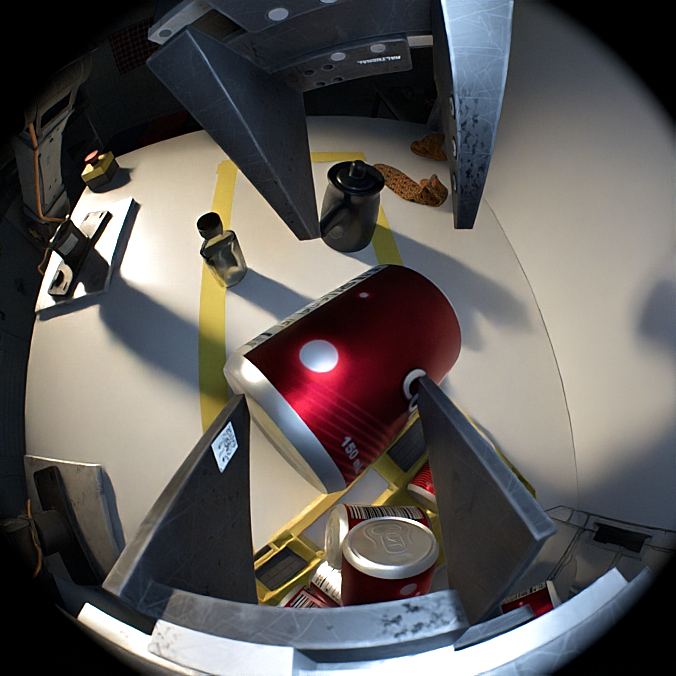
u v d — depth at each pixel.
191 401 0.279
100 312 0.294
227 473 0.067
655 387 0.174
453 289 0.373
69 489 0.191
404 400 0.088
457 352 0.113
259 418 0.104
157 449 0.253
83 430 0.237
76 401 0.247
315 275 0.352
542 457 0.304
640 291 0.191
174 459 0.253
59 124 0.090
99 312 0.294
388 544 0.136
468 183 0.071
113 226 0.329
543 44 0.161
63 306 0.283
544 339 0.370
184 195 0.380
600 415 0.266
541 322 0.380
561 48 0.139
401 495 0.272
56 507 0.167
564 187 0.273
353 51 0.056
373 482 0.276
